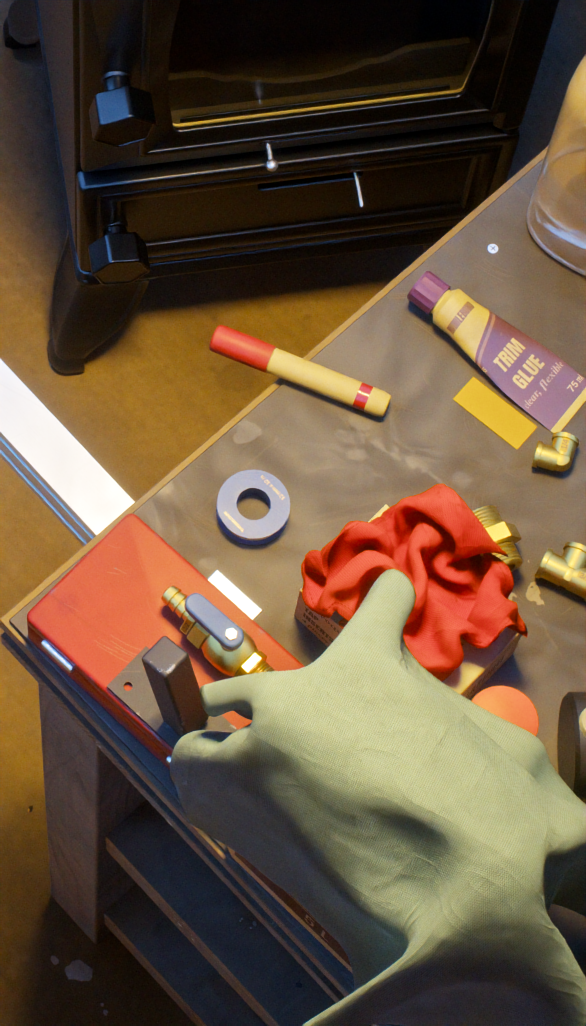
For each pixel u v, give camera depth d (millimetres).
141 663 1950
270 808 1733
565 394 2077
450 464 2060
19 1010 2814
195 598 1922
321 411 2078
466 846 1660
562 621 2010
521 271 2121
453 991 1724
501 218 2139
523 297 2112
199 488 2056
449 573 1940
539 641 2004
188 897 2406
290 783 1710
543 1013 1708
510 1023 1725
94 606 1971
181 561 1983
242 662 1924
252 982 2376
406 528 1953
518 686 1991
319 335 3102
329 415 2077
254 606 1978
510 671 1996
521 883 1655
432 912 1679
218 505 2035
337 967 1915
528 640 2005
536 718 1830
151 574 1980
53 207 3172
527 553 2031
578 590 2002
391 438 2069
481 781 1683
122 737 1982
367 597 1796
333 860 1712
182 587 1976
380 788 1676
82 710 1999
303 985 2374
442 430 2070
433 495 1926
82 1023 2808
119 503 2143
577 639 2004
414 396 2082
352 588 1927
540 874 1663
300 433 2072
